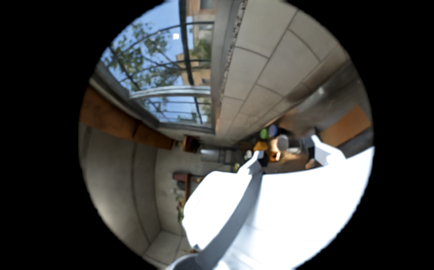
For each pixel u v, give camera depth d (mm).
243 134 749
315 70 69
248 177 57
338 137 75
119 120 256
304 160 227
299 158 259
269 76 166
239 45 95
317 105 164
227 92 267
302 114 258
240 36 71
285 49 69
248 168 81
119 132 271
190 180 1371
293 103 240
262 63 132
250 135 715
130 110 325
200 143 1524
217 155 1086
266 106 311
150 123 650
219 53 146
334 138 91
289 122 352
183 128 860
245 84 219
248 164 84
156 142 918
